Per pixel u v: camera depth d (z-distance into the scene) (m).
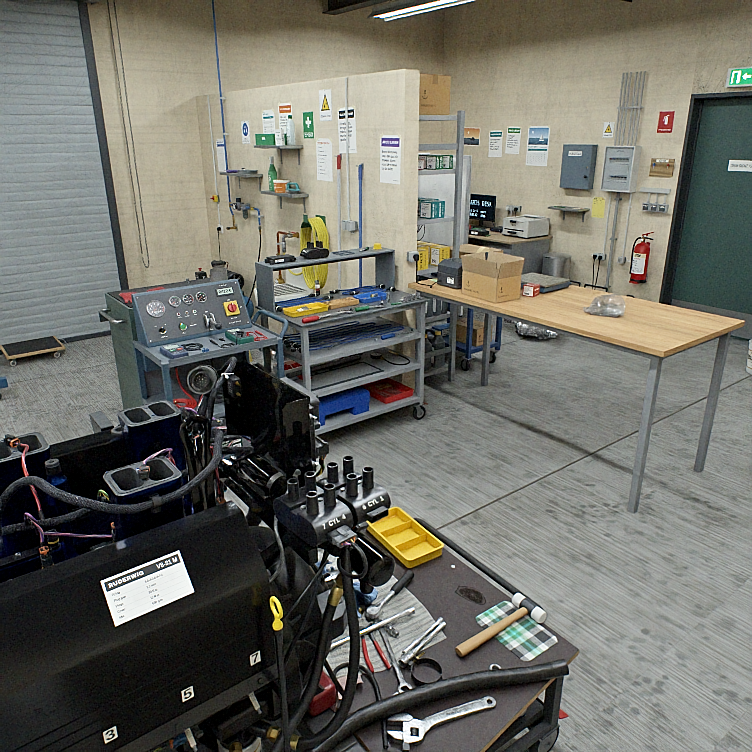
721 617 2.520
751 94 5.227
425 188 6.764
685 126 5.703
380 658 1.761
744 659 2.318
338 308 3.782
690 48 5.524
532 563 2.848
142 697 1.029
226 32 6.159
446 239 6.683
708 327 3.184
